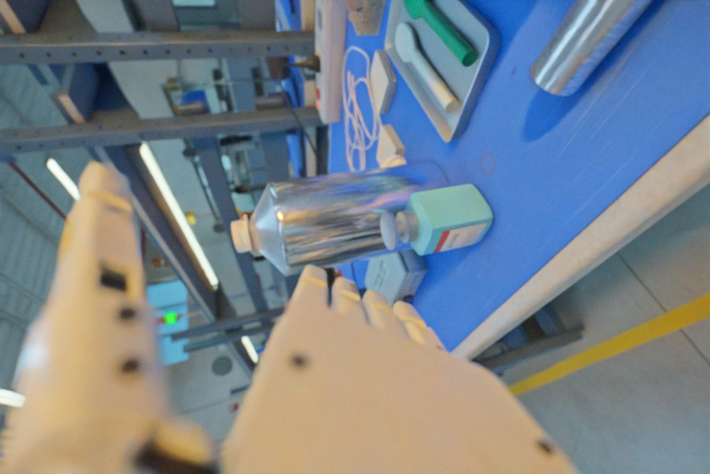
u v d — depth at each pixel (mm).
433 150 447
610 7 180
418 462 60
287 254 378
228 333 2504
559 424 1522
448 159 417
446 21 350
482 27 292
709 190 856
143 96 4527
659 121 195
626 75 207
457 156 397
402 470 57
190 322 6481
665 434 1077
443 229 334
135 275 82
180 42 858
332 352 85
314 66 767
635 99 205
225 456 58
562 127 256
